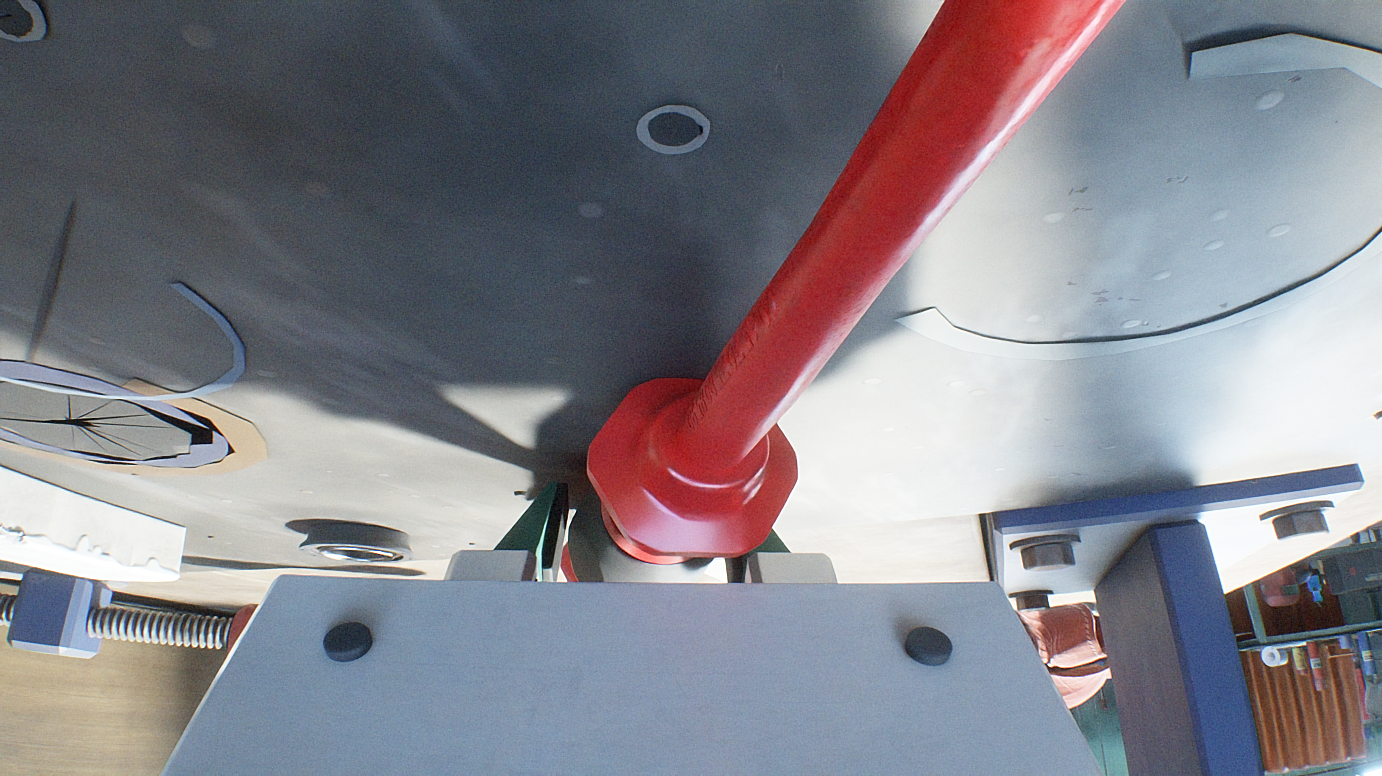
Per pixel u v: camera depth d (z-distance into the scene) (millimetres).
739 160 71
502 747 81
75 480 178
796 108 65
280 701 84
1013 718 86
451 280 91
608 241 83
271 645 92
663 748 82
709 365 115
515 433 143
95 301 94
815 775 79
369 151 69
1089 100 63
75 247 82
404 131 67
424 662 91
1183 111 64
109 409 130
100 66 57
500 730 83
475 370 116
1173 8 54
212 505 199
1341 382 125
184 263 86
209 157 69
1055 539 211
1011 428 144
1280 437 154
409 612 99
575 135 68
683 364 114
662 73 61
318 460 159
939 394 127
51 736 372
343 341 106
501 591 104
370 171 72
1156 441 154
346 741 80
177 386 121
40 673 378
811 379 75
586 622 99
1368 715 5810
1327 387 127
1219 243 84
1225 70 59
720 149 70
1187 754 185
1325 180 72
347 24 55
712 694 89
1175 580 194
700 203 77
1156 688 218
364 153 69
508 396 126
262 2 53
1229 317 101
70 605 251
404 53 58
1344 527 283
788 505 199
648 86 62
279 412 132
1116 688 302
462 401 128
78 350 107
